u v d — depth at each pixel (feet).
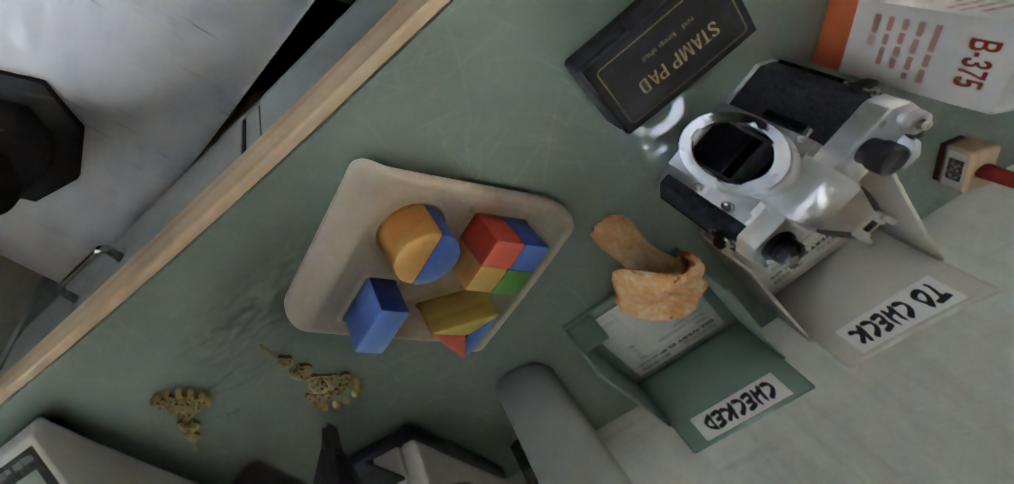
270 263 0.926
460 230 0.842
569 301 0.989
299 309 0.898
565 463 0.839
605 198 0.883
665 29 0.692
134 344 1.019
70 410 1.124
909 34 0.623
